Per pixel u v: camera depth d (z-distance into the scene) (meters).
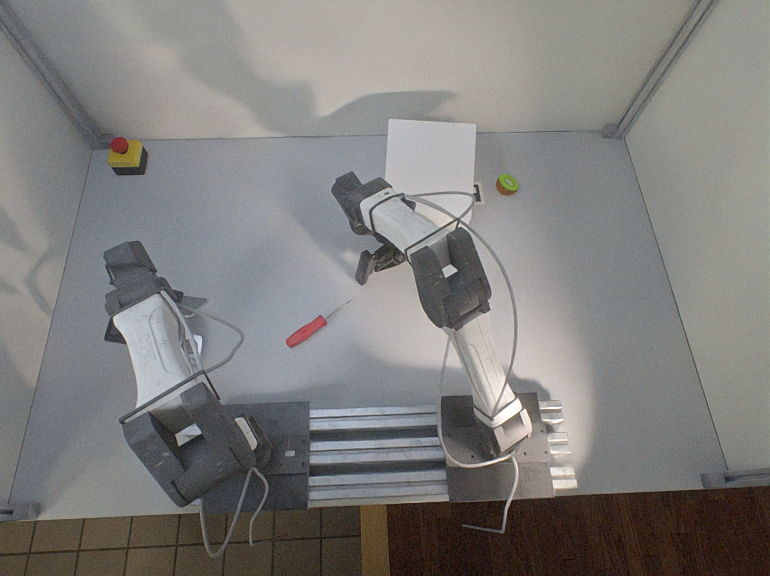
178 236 1.150
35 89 1.031
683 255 1.073
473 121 1.253
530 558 1.616
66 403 0.990
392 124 1.108
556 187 1.226
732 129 0.922
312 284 1.106
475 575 1.593
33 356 0.997
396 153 1.102
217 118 1.205
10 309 0.936
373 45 1.034
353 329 1.065
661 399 1.015
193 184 1.210
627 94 1.191
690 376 1.036
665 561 1.620
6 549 1.599
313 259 1.132
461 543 1.630
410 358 1.041
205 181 1.214
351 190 0.845
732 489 1.714
